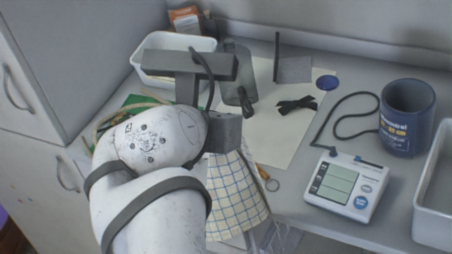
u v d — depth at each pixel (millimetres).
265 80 1444
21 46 1190
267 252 1392
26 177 1642
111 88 1494
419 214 995
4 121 1434
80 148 1376
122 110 1438
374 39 1408
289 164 1242
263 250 1398
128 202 583
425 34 1333
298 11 1449
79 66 1364
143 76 1467
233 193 924
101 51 1425
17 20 1165
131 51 1538
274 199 1183
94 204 610
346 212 1100
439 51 1346
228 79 723
